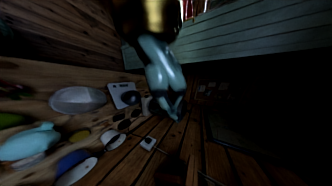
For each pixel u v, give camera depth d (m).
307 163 0.361
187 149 0.438
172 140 0.504
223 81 1.008
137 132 0.579
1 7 0.430
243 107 1.005
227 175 0.317
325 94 0.512
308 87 0.598
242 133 0.574
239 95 0.976
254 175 0.319
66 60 0.671
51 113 0.238
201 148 0.448
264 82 0.846
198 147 0.452
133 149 0.433
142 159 0.378
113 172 0.323
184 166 0.349
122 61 1.133
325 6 0.325
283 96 0.754
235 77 0.940
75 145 0.307
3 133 0.182
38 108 0.217
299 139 0.533
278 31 0.401
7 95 0.169
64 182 0.246
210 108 1.140
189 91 1.300
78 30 0.697
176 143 0.480
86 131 0.314
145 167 0.346
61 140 0.270
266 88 0.843
